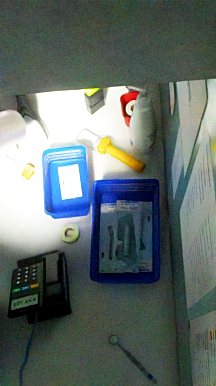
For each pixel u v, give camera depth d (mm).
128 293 944
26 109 1084
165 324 918
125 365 905
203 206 500
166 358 900
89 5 295
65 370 915
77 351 922
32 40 326
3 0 288
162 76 373
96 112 1069
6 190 1039
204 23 314
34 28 314
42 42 328
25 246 997
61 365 918
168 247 962
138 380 894
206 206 483
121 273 955
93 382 902
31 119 1083
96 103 1038
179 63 356
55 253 955
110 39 327
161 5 296
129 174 1017
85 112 1073
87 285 958
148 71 366
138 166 993
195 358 621
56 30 316
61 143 1057
